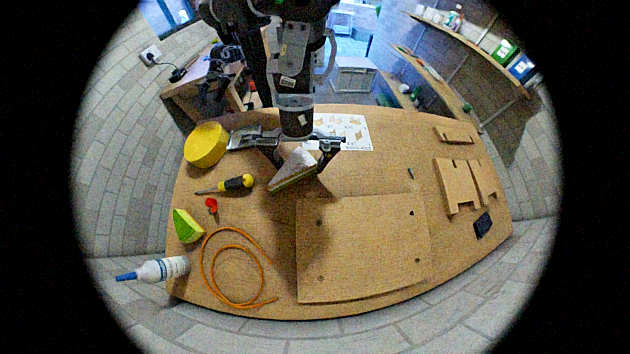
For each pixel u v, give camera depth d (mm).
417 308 182
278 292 224
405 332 131
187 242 226
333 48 143
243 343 128
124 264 214
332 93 1716
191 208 281
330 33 129
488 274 162
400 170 335
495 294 99
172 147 685
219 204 290
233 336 139
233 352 104
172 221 262
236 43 374
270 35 1423
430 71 739
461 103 632
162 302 154
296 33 96
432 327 117
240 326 171
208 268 230
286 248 261
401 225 263
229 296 210
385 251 243
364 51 2542
